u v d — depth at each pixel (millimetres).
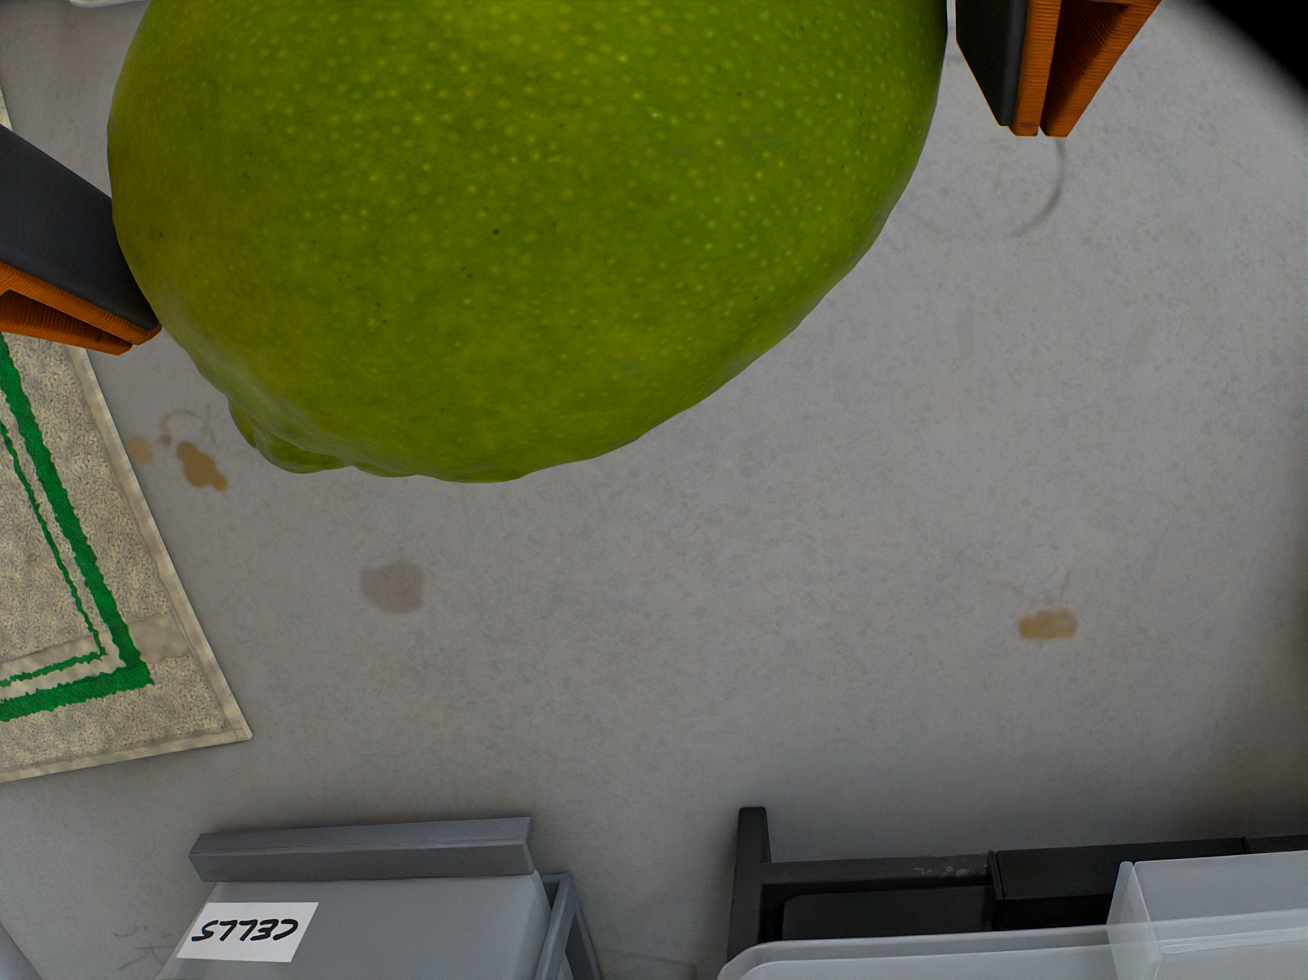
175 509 363
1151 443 270
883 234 248
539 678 392
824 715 378
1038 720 358
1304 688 313
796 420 300
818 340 279
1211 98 174
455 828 437
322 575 375
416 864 440
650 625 366
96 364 319
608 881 462
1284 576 285
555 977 427
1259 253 207
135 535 370
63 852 535
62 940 605
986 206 232
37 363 316
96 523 368
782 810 414
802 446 306
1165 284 230
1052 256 237
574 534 346
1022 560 315
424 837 436
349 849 443
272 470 346
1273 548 279
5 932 711
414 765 436
